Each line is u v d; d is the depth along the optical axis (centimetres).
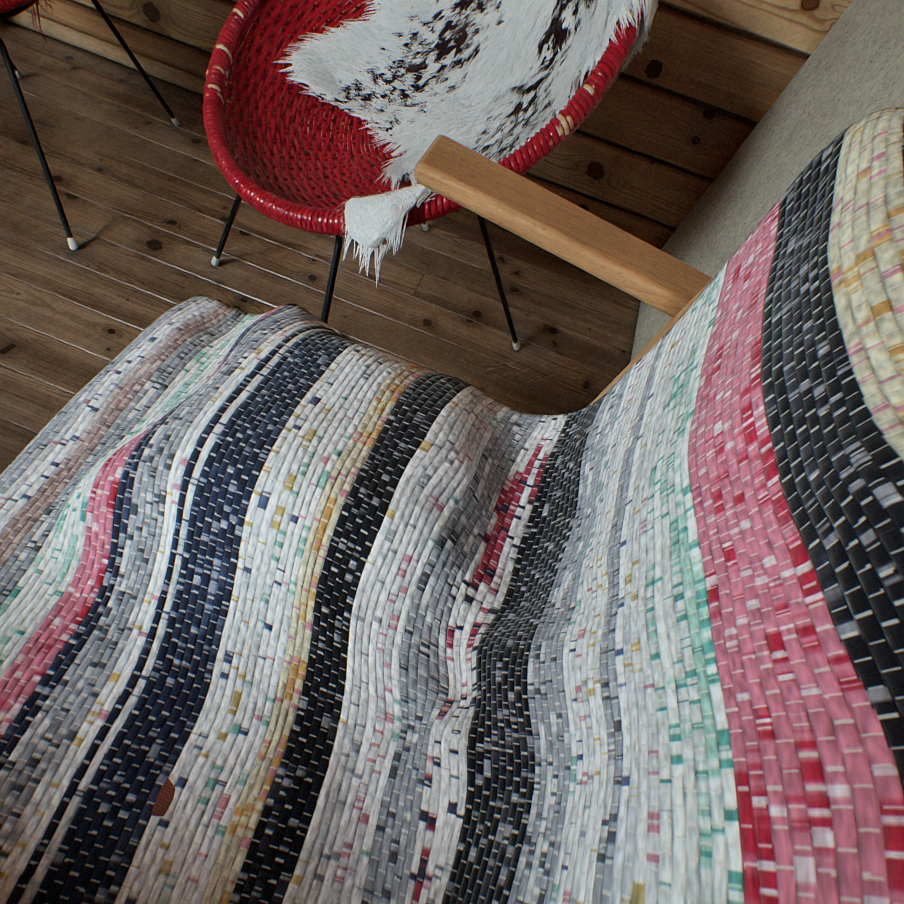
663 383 40.0
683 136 137.4
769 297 31.7
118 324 117.0
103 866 33.6
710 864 18.6
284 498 41.2
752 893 16.9
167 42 160.9
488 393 125.3
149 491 41.5
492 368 129.6
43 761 35.2
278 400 45.8
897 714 15.5
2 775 34.6
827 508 20.3
